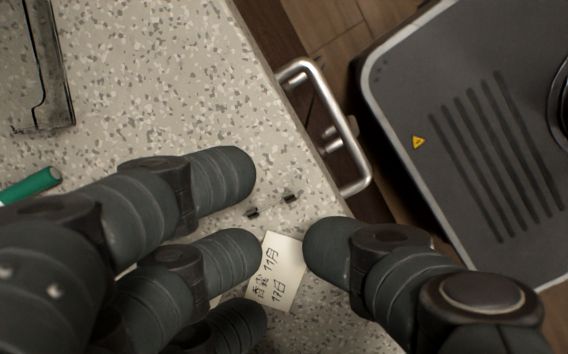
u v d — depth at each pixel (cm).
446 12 72.0
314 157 27.5
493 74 75.1
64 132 27.6
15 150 28.3
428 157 81.7
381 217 74.0
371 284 17.8
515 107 76.9
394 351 32.6
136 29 24.9
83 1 24.5
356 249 18.8
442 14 72.1
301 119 41.9
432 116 78.5
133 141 27.5
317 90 34.0
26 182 28.1
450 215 85.9
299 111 43.2
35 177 28.0
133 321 15.7
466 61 74.7
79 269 11.1
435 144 80.6
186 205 17.7
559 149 79.4
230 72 25.5
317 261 21.1
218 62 25.3
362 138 108.4
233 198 19.8
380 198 93.8
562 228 85.3
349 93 104.4
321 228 21.3
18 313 8.5
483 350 11.9
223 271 20.1
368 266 18.6
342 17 98.0
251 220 29.1
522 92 76.0
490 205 84.5
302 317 31.9
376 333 32.0
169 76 25.8
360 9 97.1
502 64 74.5
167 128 27.1
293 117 27.1
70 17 24.9
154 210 15.6
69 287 10.3
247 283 31.1
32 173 28.9
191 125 26.9
